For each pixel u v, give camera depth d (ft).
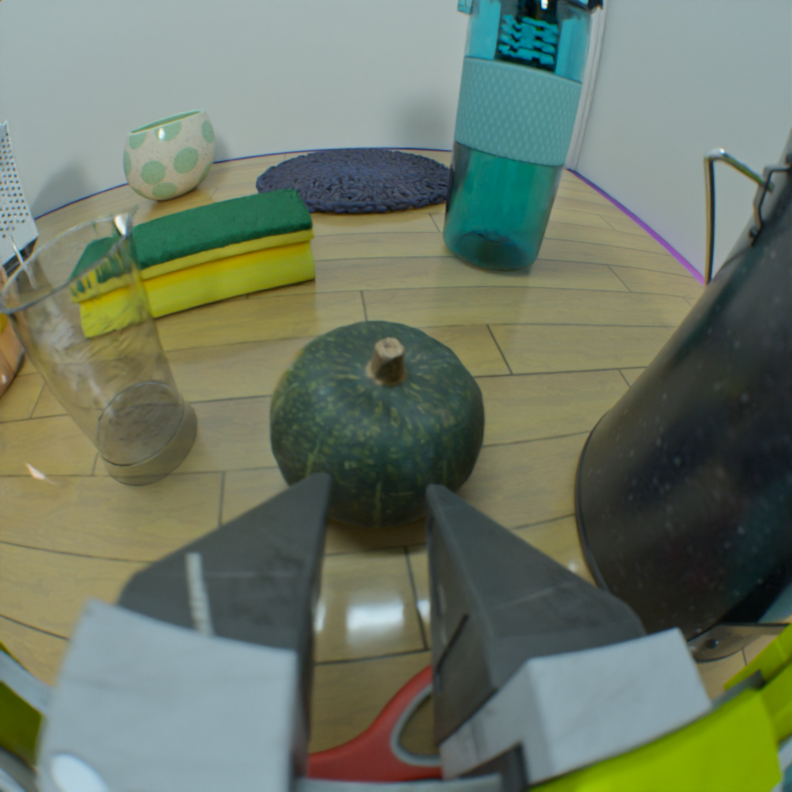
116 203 1.142
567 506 0.489
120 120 1.081
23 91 0.636
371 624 0.382
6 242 0.629
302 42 1.078
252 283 0.715
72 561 0.362
